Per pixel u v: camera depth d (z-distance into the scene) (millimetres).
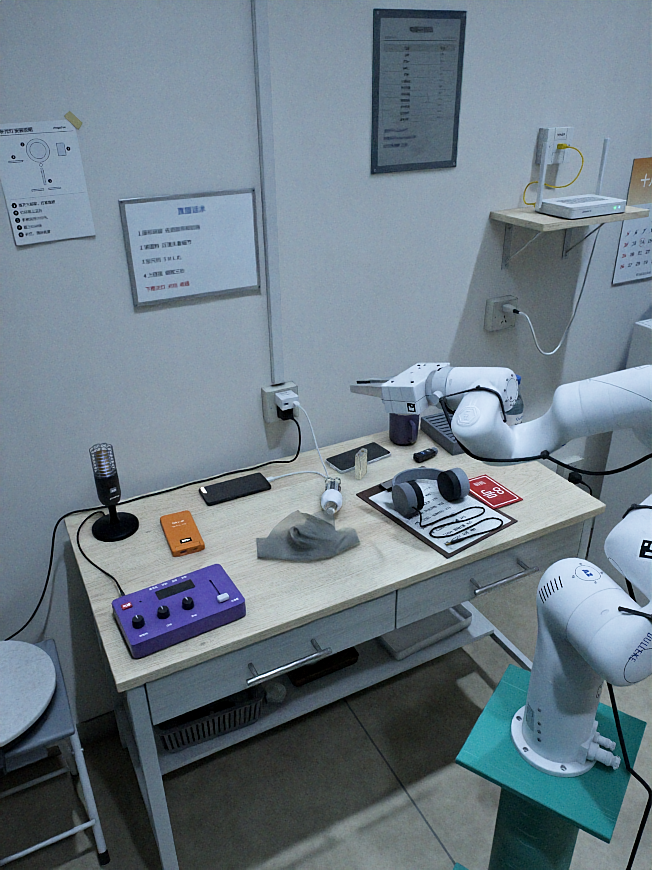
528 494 1611
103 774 1818
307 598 1305
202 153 1410
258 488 1632
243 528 1506
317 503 1589
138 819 1708
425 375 1233
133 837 1668
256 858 1620
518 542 1474
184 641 1211
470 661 2147
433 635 1946
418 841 1650
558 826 1031
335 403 1825
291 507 1576
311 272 1635
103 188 1352
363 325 1765
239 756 1861
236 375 1655
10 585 1607
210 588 1279
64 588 1676
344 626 1347
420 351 1885
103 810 1730
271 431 1767
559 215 1703
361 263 1688
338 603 1294
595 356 2228
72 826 1694
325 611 1286
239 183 1470
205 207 1449
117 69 1280
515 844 1084
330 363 1766
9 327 1376
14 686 1425
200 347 1583
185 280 1494
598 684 926
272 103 1434
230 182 1461
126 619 1210
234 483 1653
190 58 1328
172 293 1492
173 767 1637
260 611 1275
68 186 1320
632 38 1785
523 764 998
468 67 1605
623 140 1911
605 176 1935
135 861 1617
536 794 957
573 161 1861
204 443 1691
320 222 1593
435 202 1714
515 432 1178
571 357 2177
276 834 1670
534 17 1631
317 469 1724
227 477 1696
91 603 1300
